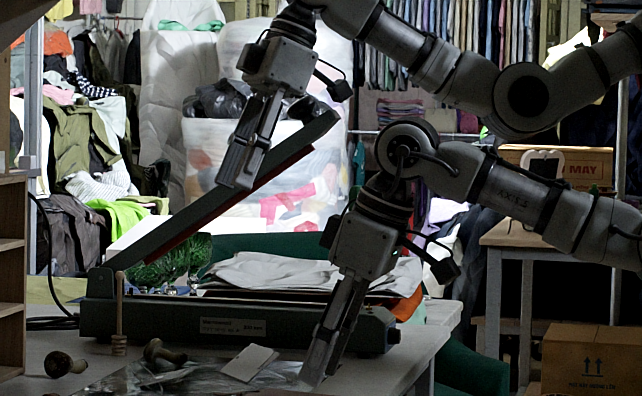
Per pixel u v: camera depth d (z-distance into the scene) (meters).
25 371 2.113
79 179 7.162
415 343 2.410
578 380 5.114
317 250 4.033
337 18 2.208
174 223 2.327
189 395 1.985
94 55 9.612
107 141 7.583
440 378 3.868
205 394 1.993
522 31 12.688
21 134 6.476
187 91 9.002
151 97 9.042
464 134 13.062
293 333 2.280
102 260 6.505
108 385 2.034
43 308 2.663
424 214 14.535
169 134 9.020
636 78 5.610
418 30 2.258
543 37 10.989
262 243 3.970
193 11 9.370
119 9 10.901
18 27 2.507
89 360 2.203
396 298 2.817
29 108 4.716
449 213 6.076
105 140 7.569
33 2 2.500
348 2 2.211
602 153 5.743
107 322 2.331
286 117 7.590
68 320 2.405
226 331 2.297
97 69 9.627
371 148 15.549
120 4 10.915
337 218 1.912
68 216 6.335
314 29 2.216
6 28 2.510
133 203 6.943
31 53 4.709
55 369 2.065
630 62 2.281
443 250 5.809
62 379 2.065
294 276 2.913
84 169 7.456
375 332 2.259
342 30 2.224
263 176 2.312
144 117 9.112
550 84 2.240
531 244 4.405
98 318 2.333
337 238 1.876
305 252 4.016
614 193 5.082
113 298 2.344
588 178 5.753
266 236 3.989
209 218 2.330
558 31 11.405
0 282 2.095
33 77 4.703
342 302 1.885
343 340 1.967
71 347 2.301
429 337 2.469
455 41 12.797
